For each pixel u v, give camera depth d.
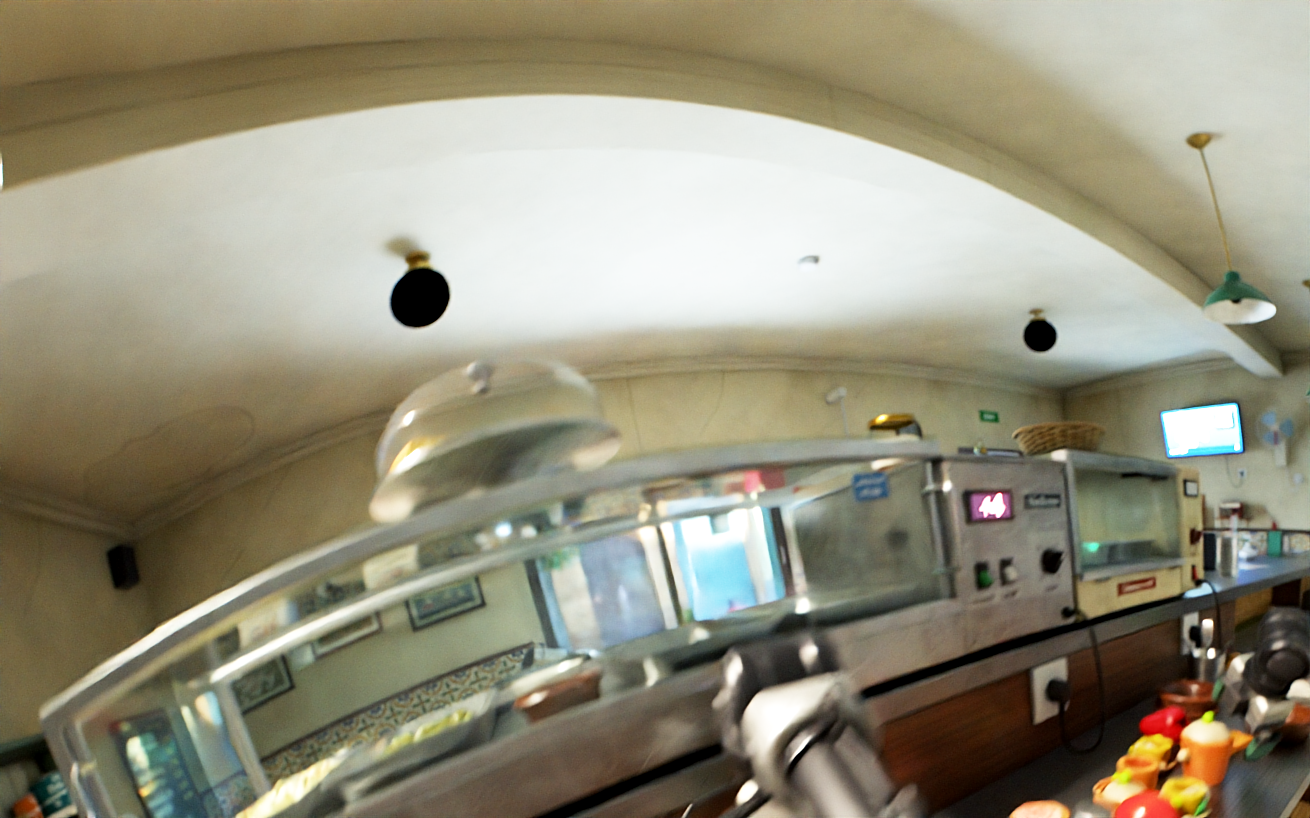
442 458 0.321
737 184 1.268
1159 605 0.985
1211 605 1.133
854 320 2.870
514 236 1.120
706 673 0.488
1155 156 1.120
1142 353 3.746
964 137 1.105
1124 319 2.998
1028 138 1.113
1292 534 4.072
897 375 3.951
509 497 0.332
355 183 0.473
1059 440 0.810
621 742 0.455
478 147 0.526
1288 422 3.466
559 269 1.466
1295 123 0.692
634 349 2.547
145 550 1.113
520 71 0.380
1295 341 2.914
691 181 1.178
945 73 0.773
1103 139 1.068
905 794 0.223
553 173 0.877
